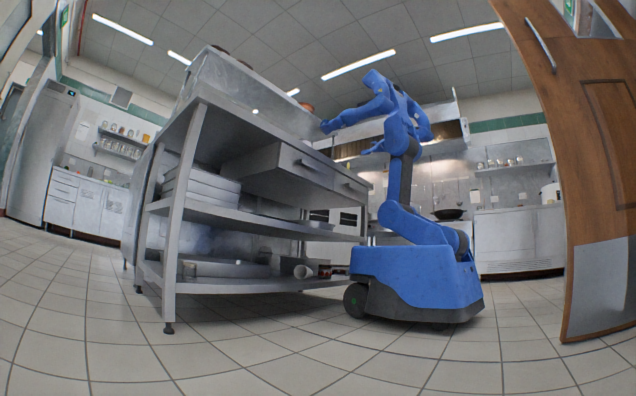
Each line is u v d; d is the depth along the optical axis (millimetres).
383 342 766
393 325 989
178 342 540
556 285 1348
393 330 911
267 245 1775
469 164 3271
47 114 1478
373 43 2715
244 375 452
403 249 1014
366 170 4386
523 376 331
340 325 992
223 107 815
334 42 2762
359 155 4051
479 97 3336
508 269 2114
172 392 294
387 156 3926
